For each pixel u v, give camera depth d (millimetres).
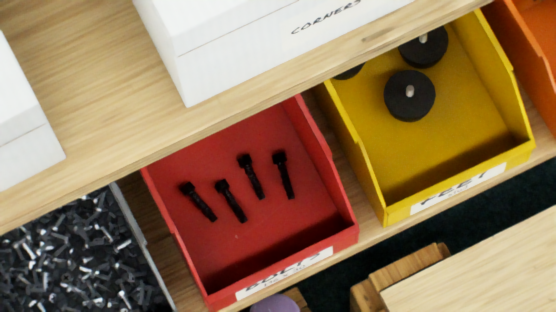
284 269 1195
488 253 1493
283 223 1233
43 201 965
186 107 980
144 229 1238
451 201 1238
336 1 936
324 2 929
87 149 974
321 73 986
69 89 987
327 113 1243
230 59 941
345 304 1654
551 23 1277
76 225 1223
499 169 1226
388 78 1267
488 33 1187
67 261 1214
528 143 1200
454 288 1484
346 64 991
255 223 1234
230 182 1245
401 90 1241
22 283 1210
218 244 1229
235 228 1233
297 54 985
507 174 1244
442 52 1249
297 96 1177
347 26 982
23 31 1000
